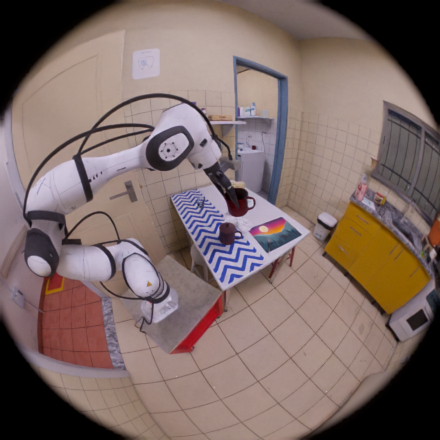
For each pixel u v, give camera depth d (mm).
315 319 853
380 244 661
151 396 333
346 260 1069
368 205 785
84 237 655
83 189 181
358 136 844
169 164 270
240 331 902
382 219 616
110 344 654
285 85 1056
